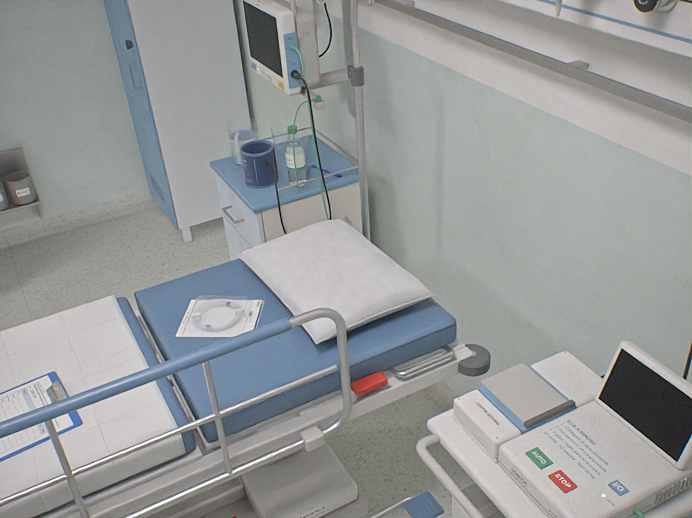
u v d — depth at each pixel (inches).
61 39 145.28
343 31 101.21
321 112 118.55
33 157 153.28
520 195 78.75
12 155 150.75
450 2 79.22
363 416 110.24
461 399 62.24
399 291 75.21
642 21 54.05
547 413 59.66
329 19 99.99
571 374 63.89
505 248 84.34
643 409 56.91
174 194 148.21
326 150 109.67
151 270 147.56
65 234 161.91
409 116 94.23
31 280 147.49
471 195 87.16
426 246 101.08
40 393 70.70
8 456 64.36
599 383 62.77
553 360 65.50
